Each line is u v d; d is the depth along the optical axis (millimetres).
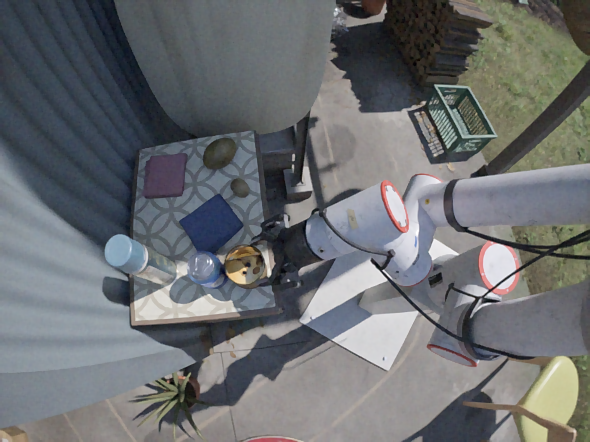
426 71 1755
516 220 309
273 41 606
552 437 518
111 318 538
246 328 1321
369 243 390
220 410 1171
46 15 309
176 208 679
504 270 474
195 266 513
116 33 625
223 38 568
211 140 752
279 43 615
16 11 220
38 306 317
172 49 568
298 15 547
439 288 620
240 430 1138
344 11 2298
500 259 481
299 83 761
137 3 428
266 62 665
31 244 319
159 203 683
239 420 1158
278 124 929
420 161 1695
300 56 667
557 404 744
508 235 1537
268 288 620
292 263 484
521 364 1242
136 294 600
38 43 311
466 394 1201
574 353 190
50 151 381
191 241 651
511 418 1117
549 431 552
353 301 1374
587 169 212
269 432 1141
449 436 1114
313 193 1588
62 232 407
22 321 268
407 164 1682
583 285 202
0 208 262
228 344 1292
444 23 1394
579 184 218
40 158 365
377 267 437
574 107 850
